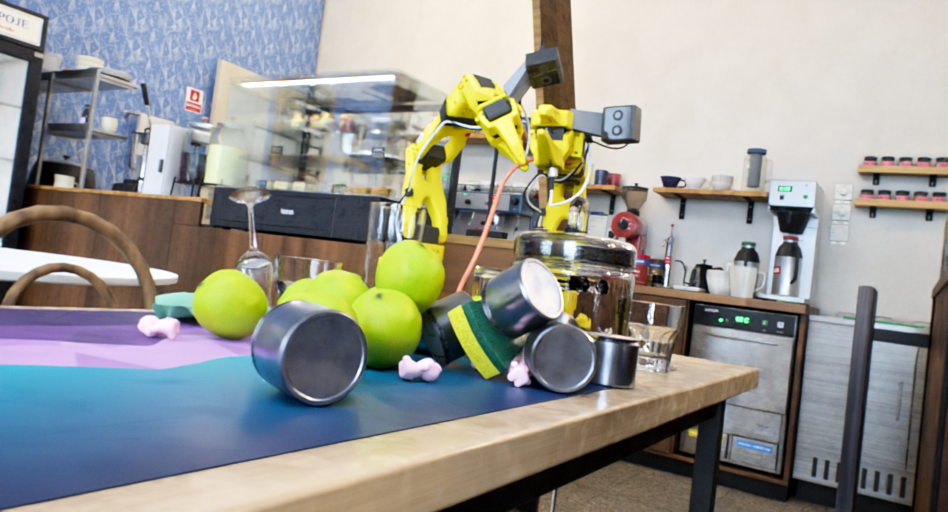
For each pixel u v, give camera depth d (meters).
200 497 0.260
